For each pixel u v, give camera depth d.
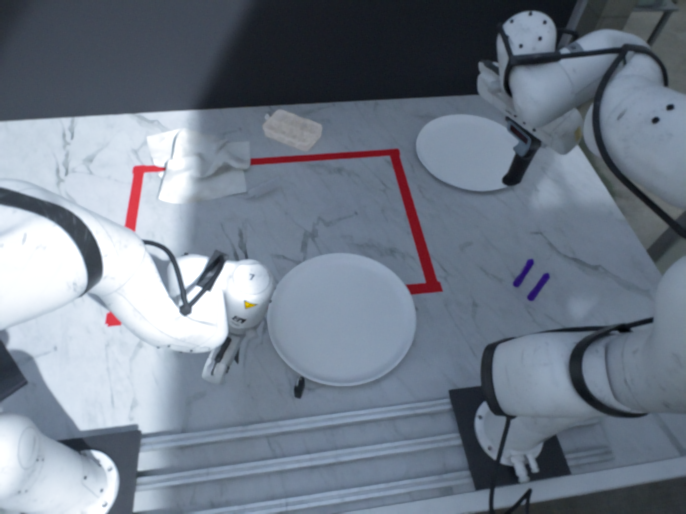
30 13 1.100
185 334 0.565
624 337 0.478
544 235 1.155
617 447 0.858
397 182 1.242
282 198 1.191
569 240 1.148
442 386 0.914
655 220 2.205
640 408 0.460
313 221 1.150
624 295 1.059
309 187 1.218
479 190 1.204
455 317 1.007
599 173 2.382
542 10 1.283
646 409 0.454
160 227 1.119
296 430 0.845
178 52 1.233
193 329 0.568
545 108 0.573
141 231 1.110
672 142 0.371
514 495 0.806
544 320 1.012
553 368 0.477
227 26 1.196
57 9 1.102
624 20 2.000
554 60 0.565
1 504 0.559
